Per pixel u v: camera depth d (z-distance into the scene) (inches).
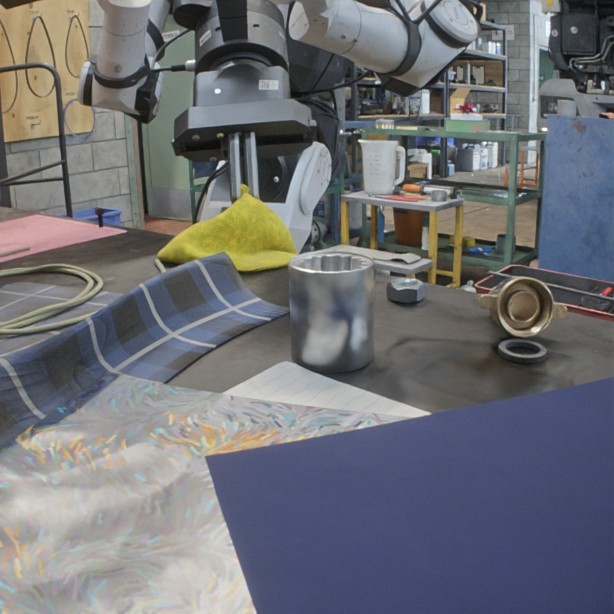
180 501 7.62
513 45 373.58
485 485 7.71
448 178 310.43
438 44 26.68
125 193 169.78
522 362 11.36
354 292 10.79
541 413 9.43
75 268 18.25
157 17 37.95
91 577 6.24
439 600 5.87
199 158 21.51
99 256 20.33
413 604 5.84
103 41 32.65
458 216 119.82
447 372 11.10
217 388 10.78
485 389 10.40
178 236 18.79
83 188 159.17
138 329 12.17
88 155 157.96
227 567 6.47
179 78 194.52
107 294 15.98
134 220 173.99
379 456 8.48
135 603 5.91
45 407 9.53
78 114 152.03
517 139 111.92
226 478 8.07
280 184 38.67
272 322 13.85
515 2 362.30
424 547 6.66
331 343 11.02
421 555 6.53
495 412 9.50
